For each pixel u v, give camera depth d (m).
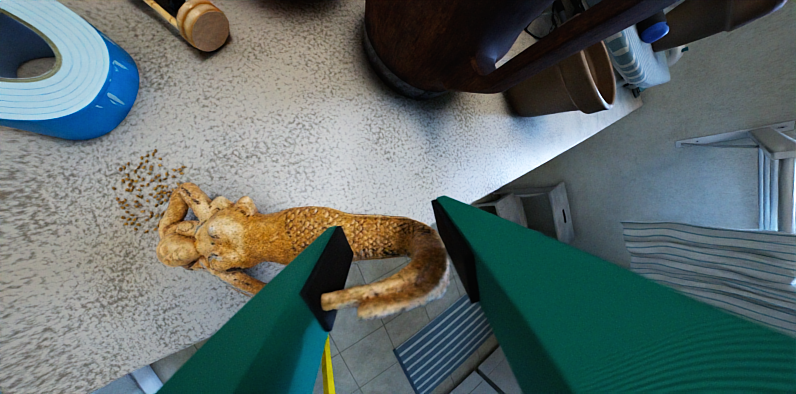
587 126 0.357
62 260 0.084
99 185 0.093
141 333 0.100
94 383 0.088
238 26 0.128
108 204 0.096
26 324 0.080
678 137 0.584
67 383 0.084
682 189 0.618
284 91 0.143
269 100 0.138
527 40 0.279
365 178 0.167
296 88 0.146
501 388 1.174
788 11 0.397
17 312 0.079
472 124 0.220
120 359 0.093
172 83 0.112
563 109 0.204
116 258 0.097
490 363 1.375
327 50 0.156
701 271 0.450
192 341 0.114
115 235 0.097
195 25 0.095
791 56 0.404
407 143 0.185
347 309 1.031
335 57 0.159
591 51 0.194
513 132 0.250
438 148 0.199
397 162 0.180
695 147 0.551
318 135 0.152
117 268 0.097
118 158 0.098
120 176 0.099
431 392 1.239
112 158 0.097
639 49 0.234
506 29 0.103
